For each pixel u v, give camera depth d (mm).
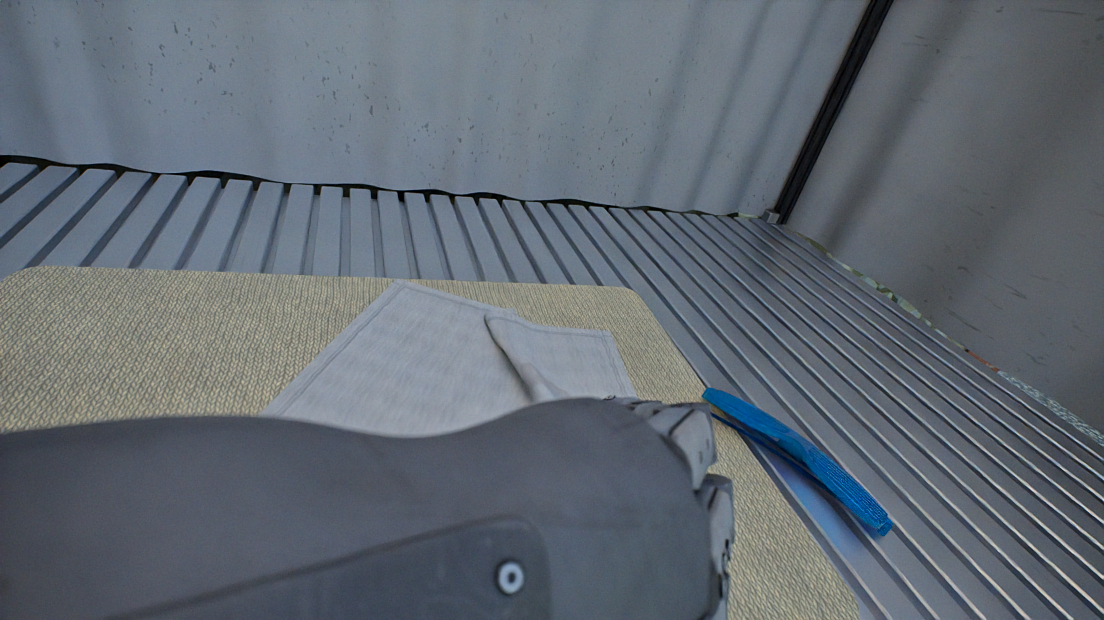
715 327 544
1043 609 327
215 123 581
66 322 360
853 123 755
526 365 387
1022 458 457
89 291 391
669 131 746
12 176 509
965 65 617
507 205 698
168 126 556
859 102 745
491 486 56
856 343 572
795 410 448
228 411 325
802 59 740
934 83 646
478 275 554
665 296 574
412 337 420
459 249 568
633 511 63
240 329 389
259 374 356
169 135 561
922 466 419
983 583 342
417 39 577
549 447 63
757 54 716
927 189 669
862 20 711
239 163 609
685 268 648
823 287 688
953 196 643
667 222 767
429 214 655
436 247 561
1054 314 543
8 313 356
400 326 429
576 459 63
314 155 615
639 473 66
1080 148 516
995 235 587
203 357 359
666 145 758
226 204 547
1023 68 573
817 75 759
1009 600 329
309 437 50
